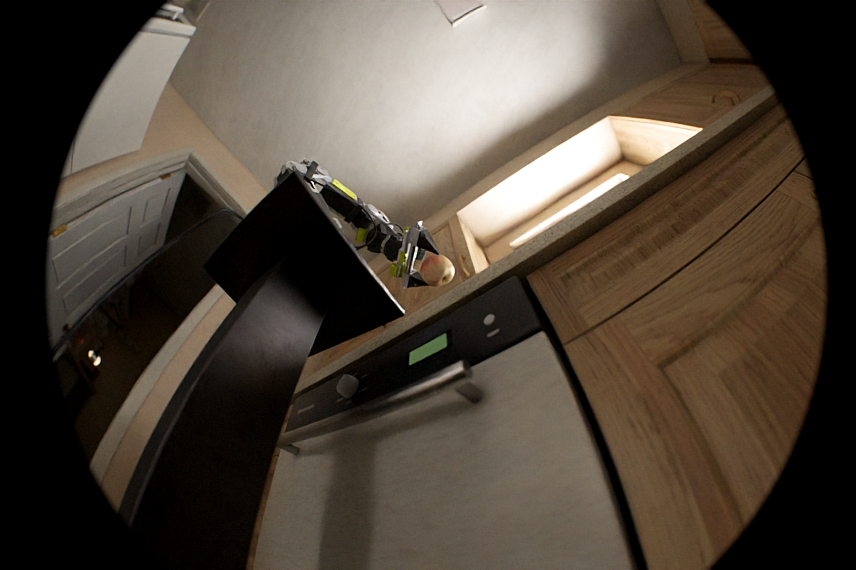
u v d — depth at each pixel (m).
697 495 0.087
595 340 0.238
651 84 1.126
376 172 1.702
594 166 1.401
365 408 0.274
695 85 0.772
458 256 1.176
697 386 0.141
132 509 0.054
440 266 0.603
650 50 1.050
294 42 1.088
